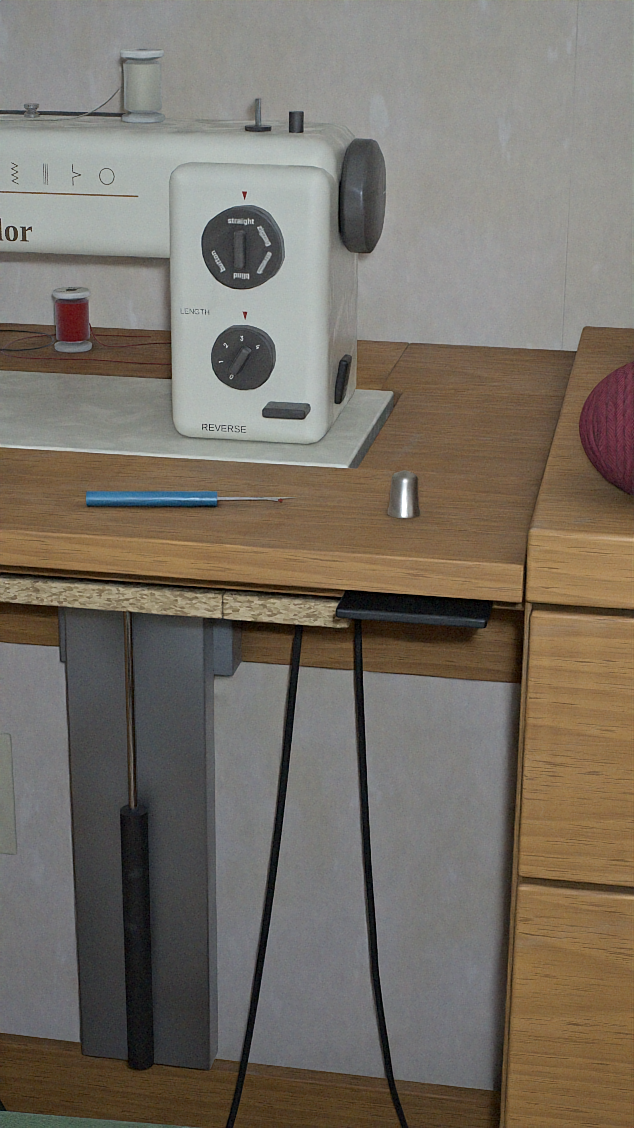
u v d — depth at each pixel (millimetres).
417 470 1094
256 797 1573
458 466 1102
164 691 1454
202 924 1516
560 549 934
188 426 1145
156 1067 1624
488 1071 1617
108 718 1471
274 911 1605
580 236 1374
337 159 1110
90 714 1473
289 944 1613
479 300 1403
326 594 1068
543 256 1384
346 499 1040
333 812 1564
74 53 1399
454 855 1556
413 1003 1609
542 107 1350
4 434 1161
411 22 1347
